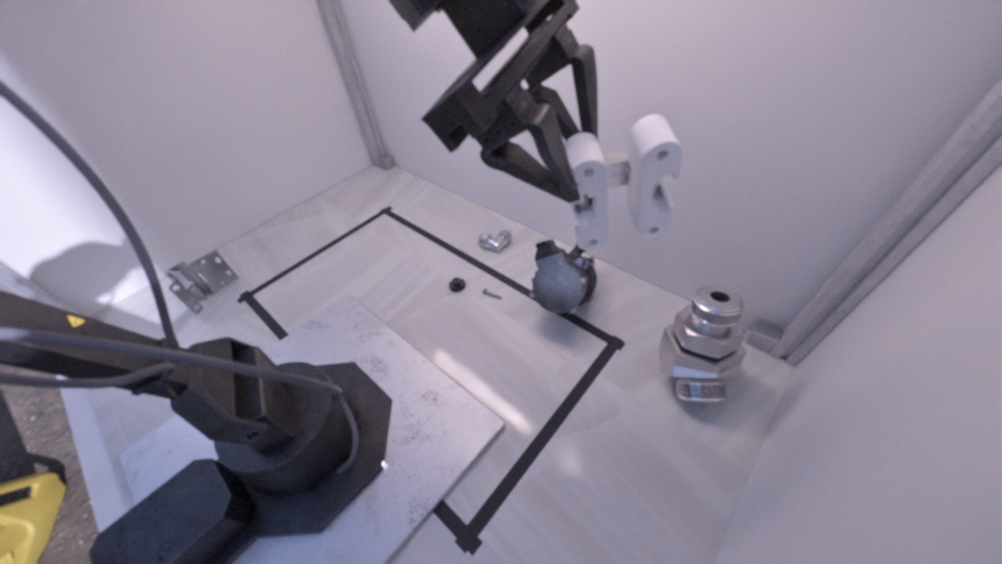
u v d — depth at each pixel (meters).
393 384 0.499
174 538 0.349
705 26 0.353
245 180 0.741
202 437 0.473
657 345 0.513
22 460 1.249
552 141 0.221
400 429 0.456
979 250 0.227
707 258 0.496
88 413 0.527
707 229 0.472
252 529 0.389
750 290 0.482
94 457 0.482
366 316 0.585
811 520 0.230
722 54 0.357
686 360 0.412
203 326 0.616
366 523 0.391
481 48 0.222
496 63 0.538
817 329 0.424
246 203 0.761
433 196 0.814
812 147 0.353
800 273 0.428
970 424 0.157
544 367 0.506
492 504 0.400
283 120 0.742
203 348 0.332
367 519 0.393
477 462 0.431
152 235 0.669
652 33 0.385
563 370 0.500
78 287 0.627
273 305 0.634
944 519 0.143
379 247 0.713
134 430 0.499
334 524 0.393
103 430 0.504
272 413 0.347
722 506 0.380
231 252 0.746
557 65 0.252
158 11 0.552
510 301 0.591
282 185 0.798
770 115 0.360
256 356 0.377
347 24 0.716
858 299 0.377
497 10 0.201
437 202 0.797
